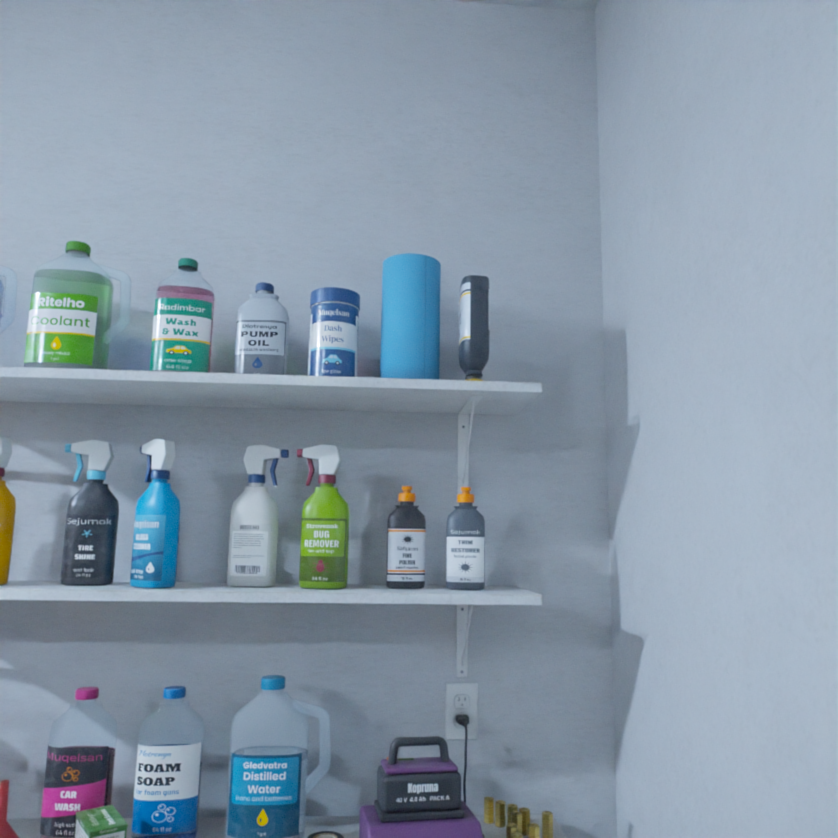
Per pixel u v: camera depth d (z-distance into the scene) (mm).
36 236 1622
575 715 1532
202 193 1665
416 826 1226
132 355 1593
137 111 1687
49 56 1694
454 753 1503
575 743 1523
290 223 1667
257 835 1281
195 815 1328
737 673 1026
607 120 1690
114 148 1668
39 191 1639
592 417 1641
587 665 1551
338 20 1760
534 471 1612
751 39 1034
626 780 1453
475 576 1413
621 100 1594
